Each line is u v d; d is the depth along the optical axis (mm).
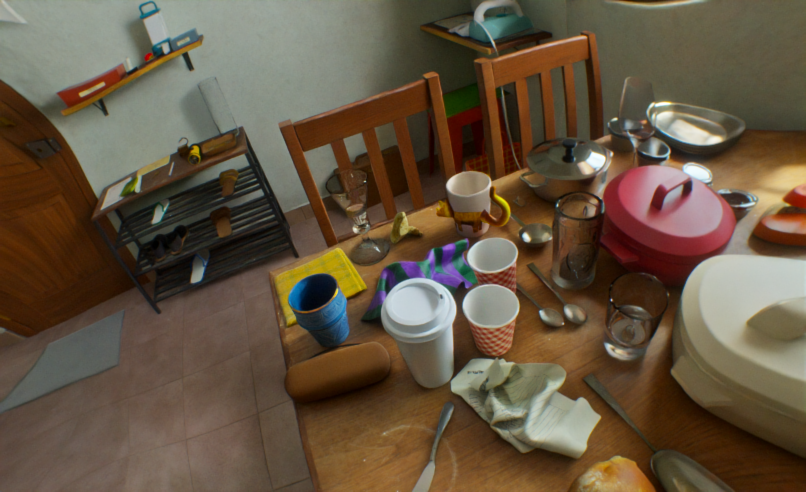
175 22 1537
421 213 882
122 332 1939
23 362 1924
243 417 1454
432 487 473
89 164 1720
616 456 412
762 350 375
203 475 1290
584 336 579
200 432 1433
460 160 2012
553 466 455
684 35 937
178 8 1504
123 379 1695
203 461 1336
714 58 901
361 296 735
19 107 1500
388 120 1038
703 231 532
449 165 1134
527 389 516
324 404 590
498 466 474
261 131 1965
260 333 1747
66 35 1419
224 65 1739
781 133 822
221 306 1929
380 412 563
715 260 478
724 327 399
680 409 450
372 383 599
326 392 578
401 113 1037
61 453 1450
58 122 1556
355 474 505
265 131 1972
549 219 780
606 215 637
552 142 848
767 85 853
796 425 367
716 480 388
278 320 737
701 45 914
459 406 545
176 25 1547
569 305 619
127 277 2137
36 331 2080
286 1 1671
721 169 773
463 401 549
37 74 1458
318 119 984
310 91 1939
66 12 1391
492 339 554
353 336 671
